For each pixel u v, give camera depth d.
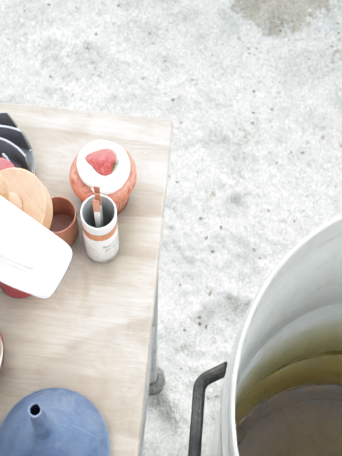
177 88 1.900
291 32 1.995
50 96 1.880
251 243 1.701
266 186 1.772
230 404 0.781
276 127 1.851
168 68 1.929
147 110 1.866
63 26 1.987
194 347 1.585
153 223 0.842
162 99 1.883
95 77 1.910
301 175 1.788
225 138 1.832
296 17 2.020
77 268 0.815
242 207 1.744
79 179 0.806
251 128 1.848
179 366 1.564
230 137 1.834
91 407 0.732
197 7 2.028
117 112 1.861
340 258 0.973
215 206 1.744
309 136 1.841
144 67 1.929
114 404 0.747
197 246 1.695
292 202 1.753
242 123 1.854
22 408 0.716
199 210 1.738
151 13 2.015
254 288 1.650
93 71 1.919
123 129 0.900
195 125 1.848
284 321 1.061
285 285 0.925
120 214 0.847
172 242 1.698
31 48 1.950
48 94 1.882
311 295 1.039
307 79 1.922
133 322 0.788
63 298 0.798
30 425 0.669
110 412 0.743
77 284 0.806
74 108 1.864
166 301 1.632
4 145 0.837
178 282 1.653
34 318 0.787
